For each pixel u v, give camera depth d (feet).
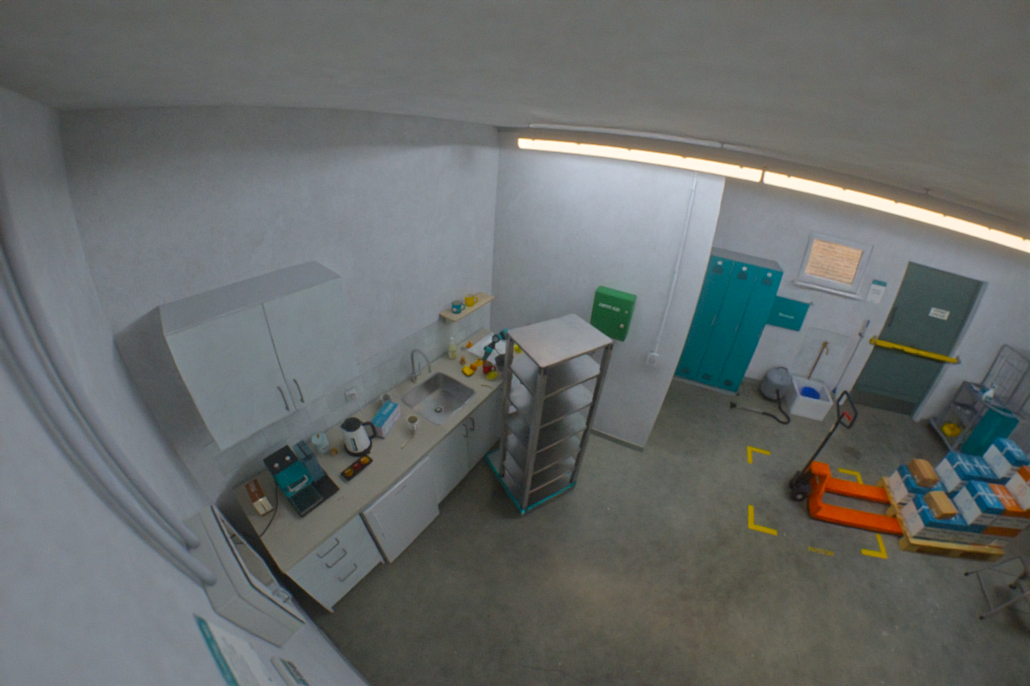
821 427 9.194
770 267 10.123
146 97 1.833
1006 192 1.523
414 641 3.596
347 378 4.886
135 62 0.994
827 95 1.262
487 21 1.200
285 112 3.972
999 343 5.943
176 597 0.838
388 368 7.071
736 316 10.937
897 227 8.184
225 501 3.523
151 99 1.959
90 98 1.363
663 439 9.573
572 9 1.021
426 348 8.214
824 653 2.610
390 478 4.924
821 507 5.629
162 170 2.625
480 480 7.827
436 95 3.453
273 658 1.197
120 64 0.949
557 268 9.170
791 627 3.359
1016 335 5.460
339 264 5.506
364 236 5.907
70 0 0.354
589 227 8.425
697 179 6.825
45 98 0.992
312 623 3.286
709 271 11.175
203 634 0.784
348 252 5.642
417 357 7.950
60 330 1.062
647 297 8.037
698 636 3.702
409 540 5.544
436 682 2.931
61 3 0.342
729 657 3.149
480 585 4.977
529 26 1.238
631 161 7.500
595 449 9.214
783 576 4.533
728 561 5.258
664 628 3.990
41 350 0.778
